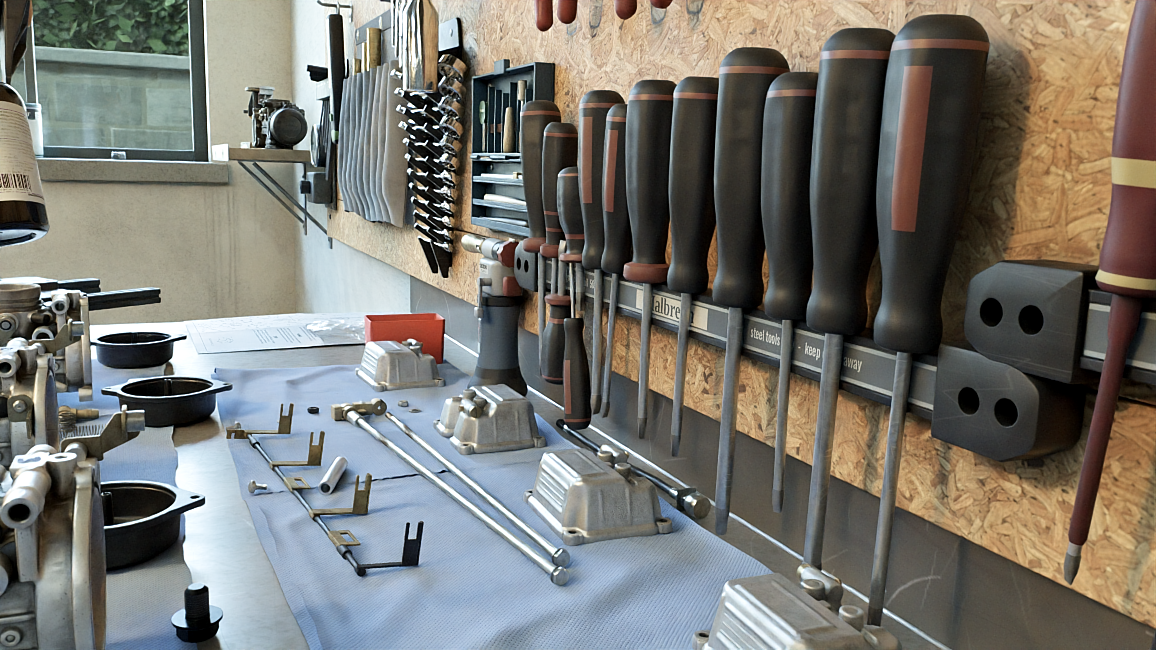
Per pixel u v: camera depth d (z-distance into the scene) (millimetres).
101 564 392
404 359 856
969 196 374
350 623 422
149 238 2348
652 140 540
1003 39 356
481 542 516
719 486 497
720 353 546
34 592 327
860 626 371
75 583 327
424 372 863
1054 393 323
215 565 480
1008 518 363
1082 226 329
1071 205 332
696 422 604
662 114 539
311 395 824
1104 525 326
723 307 501
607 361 624
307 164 2224
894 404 378
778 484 455
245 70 2375
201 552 495
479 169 904
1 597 326
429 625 422
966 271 377
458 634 414
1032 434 323
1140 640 332
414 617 429
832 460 458
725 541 531
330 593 449
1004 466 364
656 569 484
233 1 2338
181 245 2381
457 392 851
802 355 441
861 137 379
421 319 988
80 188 2269
